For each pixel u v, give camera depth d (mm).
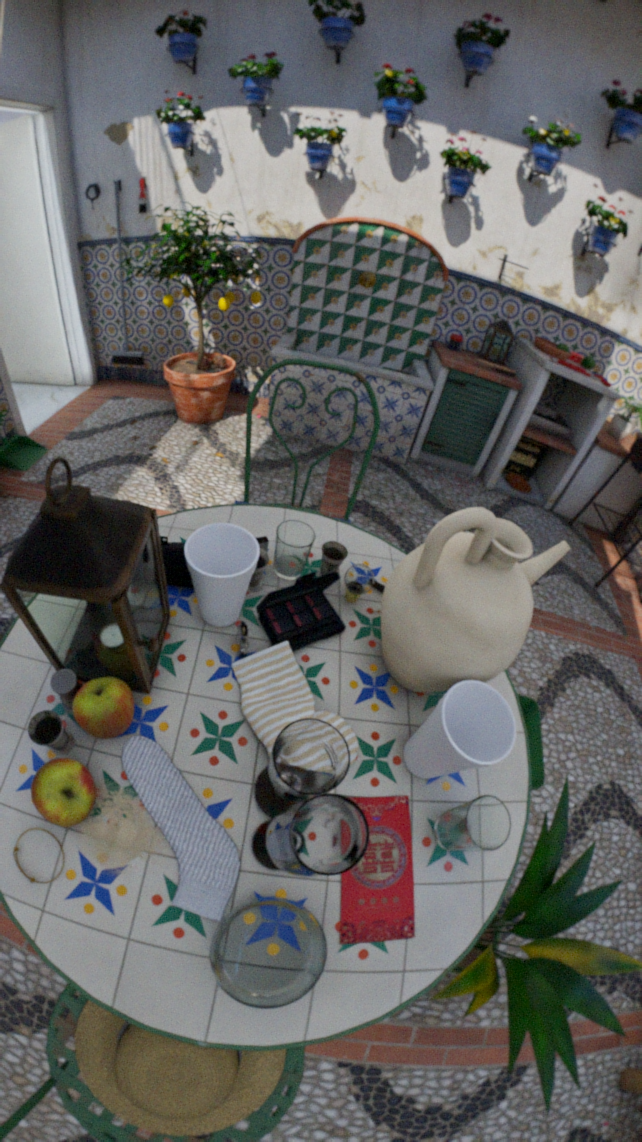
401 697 483
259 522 700
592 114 625
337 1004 254
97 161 1611
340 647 535
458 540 379
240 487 1928
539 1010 328
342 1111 433
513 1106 333
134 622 386
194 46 924
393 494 1926
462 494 1961
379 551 657
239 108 1248
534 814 910
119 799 402
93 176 1693
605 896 452
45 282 2184
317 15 702
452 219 1379
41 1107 420
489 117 895
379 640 541
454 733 407
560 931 461
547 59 528
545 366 1379
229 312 2229
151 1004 259
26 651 525
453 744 313
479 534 317
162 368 2690
